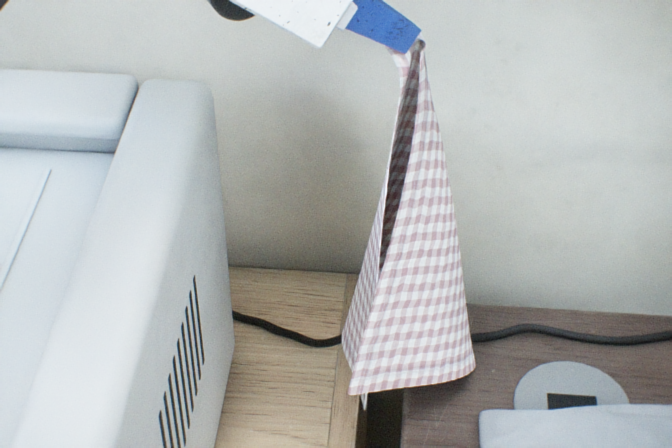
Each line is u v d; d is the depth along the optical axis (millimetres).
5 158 683
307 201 854
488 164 817
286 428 783
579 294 892
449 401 762
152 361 554
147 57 783
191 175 627
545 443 728
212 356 727
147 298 549
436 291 674
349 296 876
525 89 773
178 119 648
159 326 566
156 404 569
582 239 855
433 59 764
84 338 525
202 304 681
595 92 770
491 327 811
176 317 606
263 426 785
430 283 667
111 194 601
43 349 570
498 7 734
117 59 786
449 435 741
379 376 665
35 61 793
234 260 900
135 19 764
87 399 499
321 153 823
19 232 632
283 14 481
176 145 631
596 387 767
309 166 832
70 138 683
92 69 793
